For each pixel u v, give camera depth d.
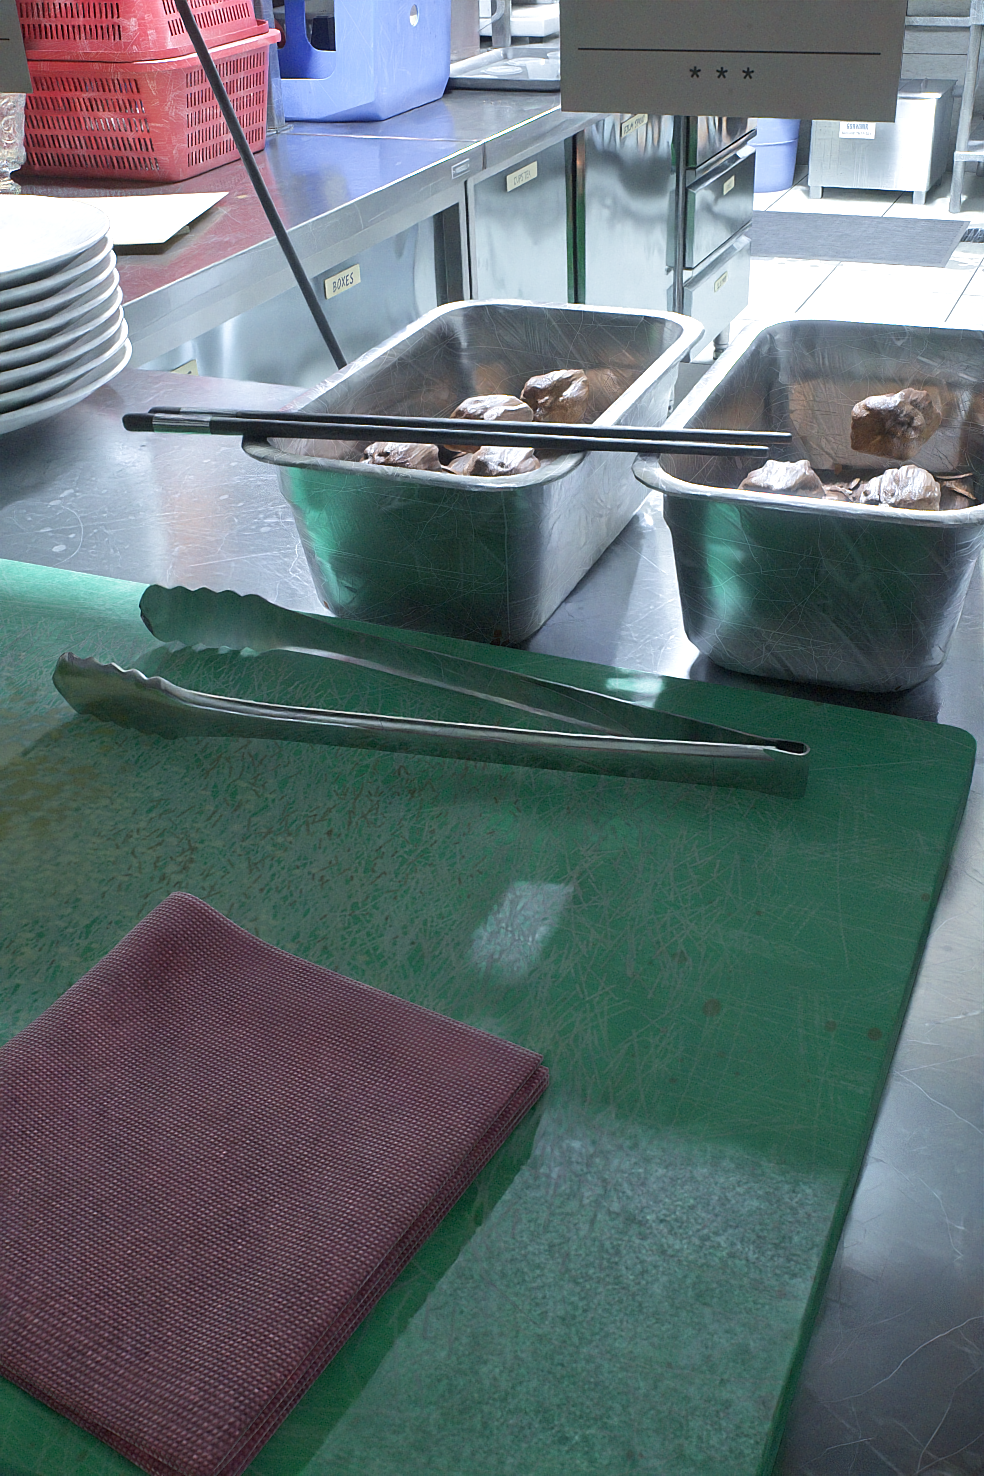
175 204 1.750
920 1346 0.376
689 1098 0.425
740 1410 0.341
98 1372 0.348
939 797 0.548
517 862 0.524
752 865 0.517
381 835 0.541
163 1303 0.363
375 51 2.165
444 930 0.493
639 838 0.533
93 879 0.525
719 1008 0.456
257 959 0.467
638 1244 0.382
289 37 2.507
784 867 0.515
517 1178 0.402
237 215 1.731
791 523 0.601
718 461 0.714
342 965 0.479
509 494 0.629
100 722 0.617
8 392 0.897
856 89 0.324
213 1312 0.359
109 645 0.676
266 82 2.028
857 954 0.475
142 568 0.792
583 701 0.589
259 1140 0.407
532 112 2.254
